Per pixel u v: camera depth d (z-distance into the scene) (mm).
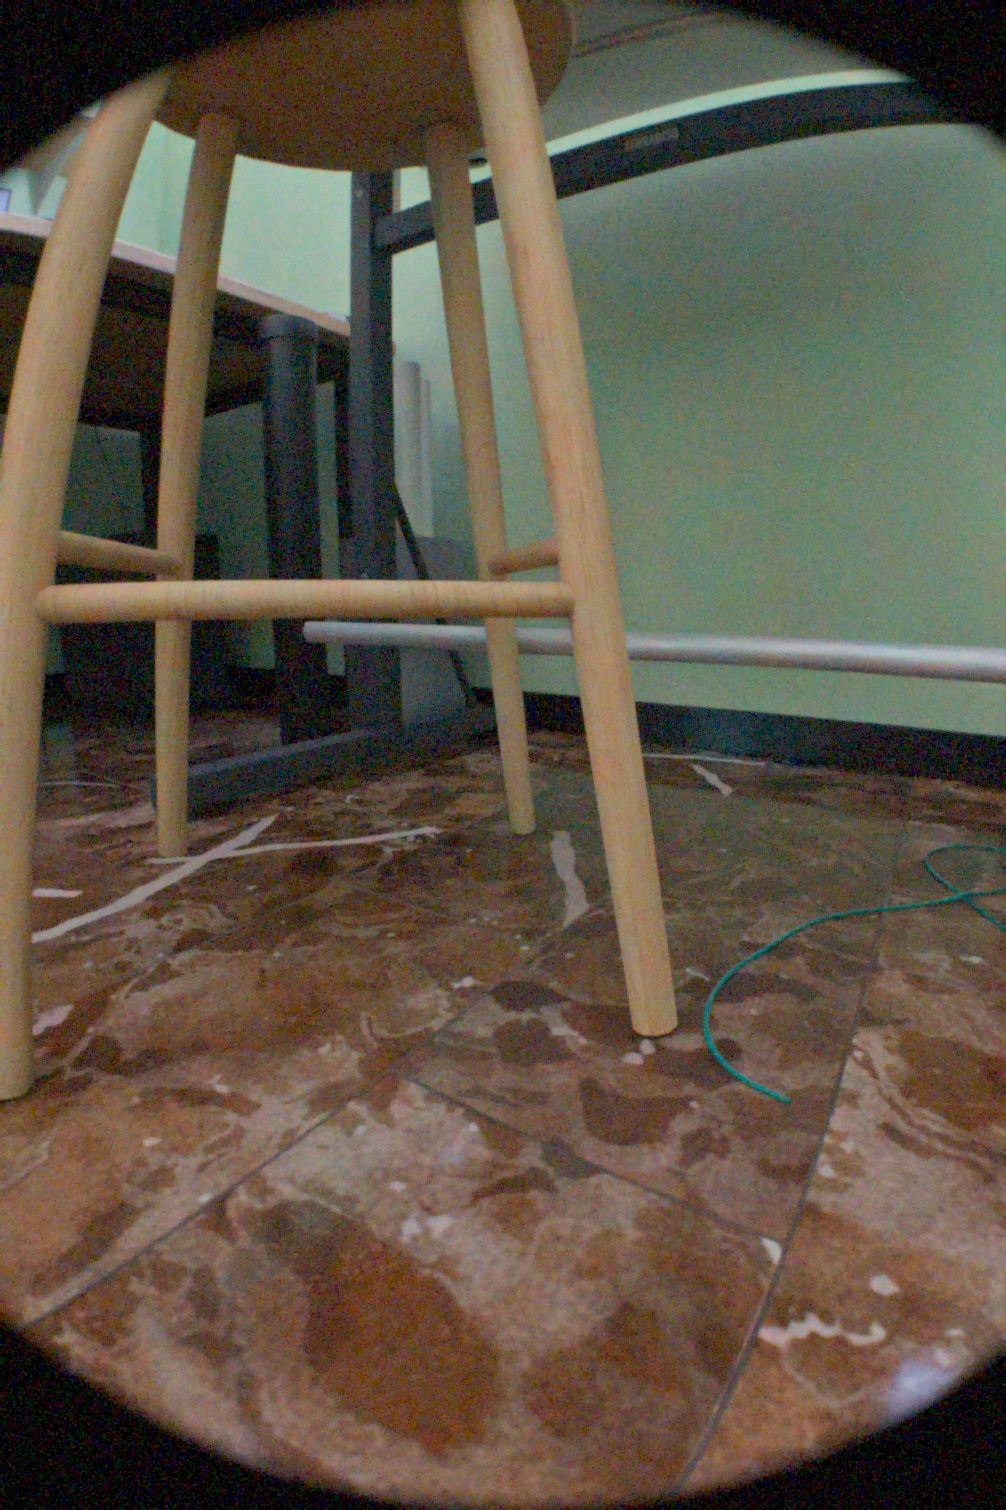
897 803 799
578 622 340
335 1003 398
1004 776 863
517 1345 201
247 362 1253
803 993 409
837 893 551
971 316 784
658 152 609
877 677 939
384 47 364
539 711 1239
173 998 396
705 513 1025
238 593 305
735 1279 223
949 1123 293
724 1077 335
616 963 446
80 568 1403
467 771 942
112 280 844
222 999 398
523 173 308
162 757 583
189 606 301
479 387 531
